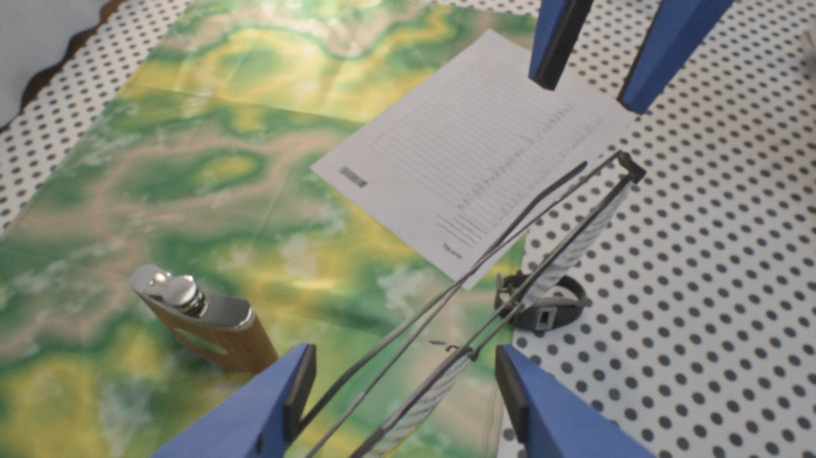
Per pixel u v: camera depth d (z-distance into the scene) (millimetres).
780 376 434
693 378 434
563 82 636
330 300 475
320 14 723
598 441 96
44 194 558
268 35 700
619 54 664
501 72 647
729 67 645
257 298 482
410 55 671
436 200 541
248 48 686
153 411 428
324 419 421
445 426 417
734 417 417
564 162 566
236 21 719
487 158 570
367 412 424
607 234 515
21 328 472
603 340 454
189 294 362
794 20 694
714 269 490
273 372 127
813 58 632
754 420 415
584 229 141
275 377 124
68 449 414
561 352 449
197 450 93
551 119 602
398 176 559
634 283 484
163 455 91
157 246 518
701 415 418
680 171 556
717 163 561
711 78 635
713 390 429
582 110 609
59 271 504
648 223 521
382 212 534
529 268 496
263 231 525
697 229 515
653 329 459
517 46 670
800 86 624
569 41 148
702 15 124
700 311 467
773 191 539
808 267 489
